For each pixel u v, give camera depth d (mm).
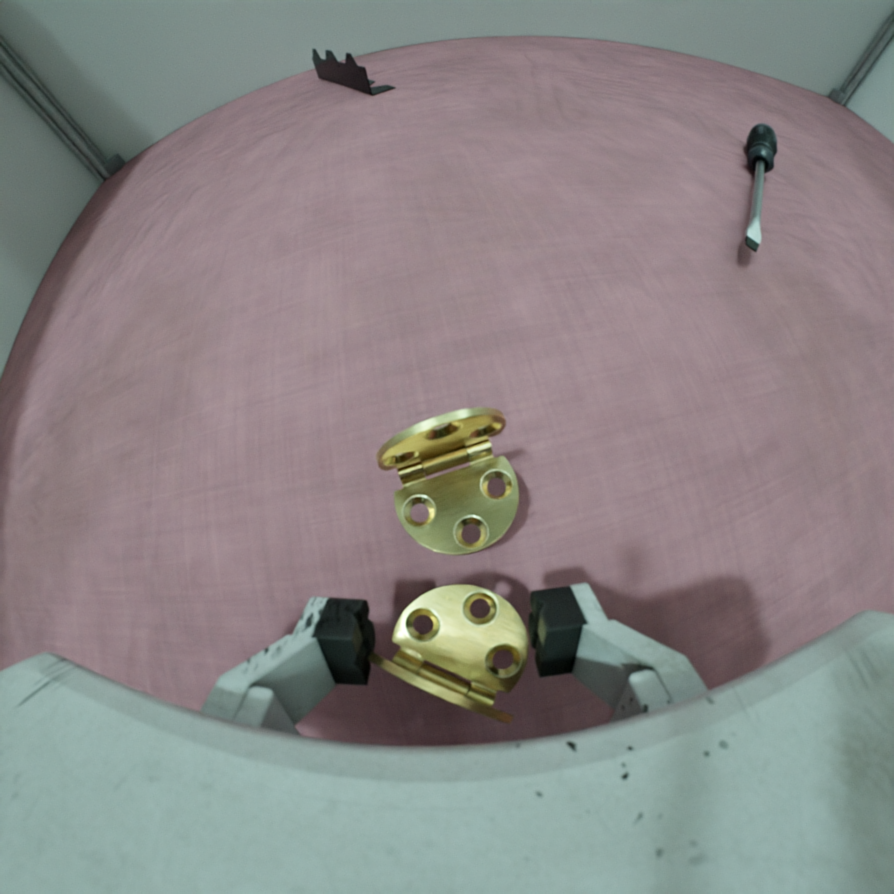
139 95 278
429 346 159
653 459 135
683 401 141
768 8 222
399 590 129
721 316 153
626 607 119
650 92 257
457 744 108
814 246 169
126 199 290
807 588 107
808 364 140
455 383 152
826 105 313
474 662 86
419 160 210
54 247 291
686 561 121
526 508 135
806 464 125
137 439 162
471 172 200
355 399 154
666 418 140
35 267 262
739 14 249
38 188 238
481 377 152
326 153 230
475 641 89
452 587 96
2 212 193
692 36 313
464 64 296
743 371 143
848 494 116
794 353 143
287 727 51
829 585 104
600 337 154
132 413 168
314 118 266
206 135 313
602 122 223
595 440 140
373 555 134
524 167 199
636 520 129
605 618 69
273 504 143
